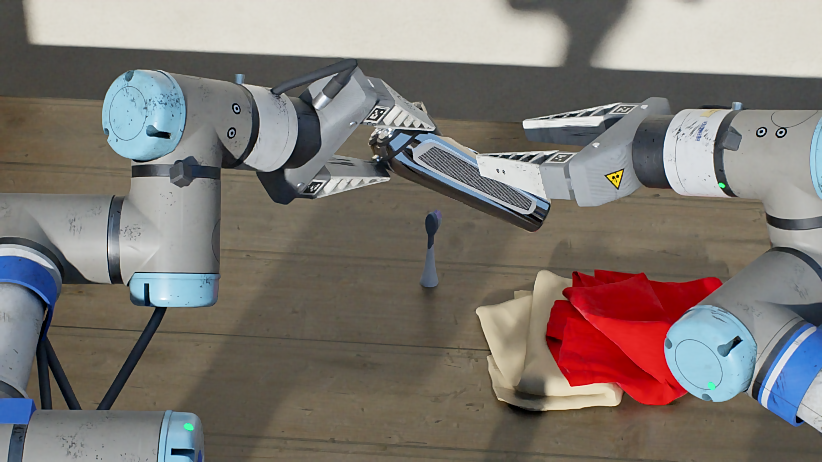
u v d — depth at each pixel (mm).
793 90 2279
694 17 2217
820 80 2269
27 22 2255
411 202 1870
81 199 1126
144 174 1118
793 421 1055
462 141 1977
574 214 1858
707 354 1057
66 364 1626
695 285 1741
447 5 2218
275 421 1566
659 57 2255
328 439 1547
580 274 1740
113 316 1689
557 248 1804
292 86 1197
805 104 2292
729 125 1137
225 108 1139
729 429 1571
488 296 1731
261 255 1781
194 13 2238
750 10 2208
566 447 1546
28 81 2310
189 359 1637
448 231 1825
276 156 1191
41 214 1114
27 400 973
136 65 2289
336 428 1560
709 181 1148
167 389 1599
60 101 2030
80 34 2263
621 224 1844
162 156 1114
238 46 2266
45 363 1090
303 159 1223
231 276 1749
